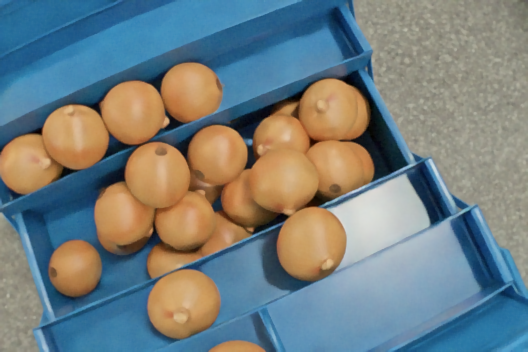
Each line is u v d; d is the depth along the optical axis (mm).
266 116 713
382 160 704
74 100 530
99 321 542
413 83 738
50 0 522
